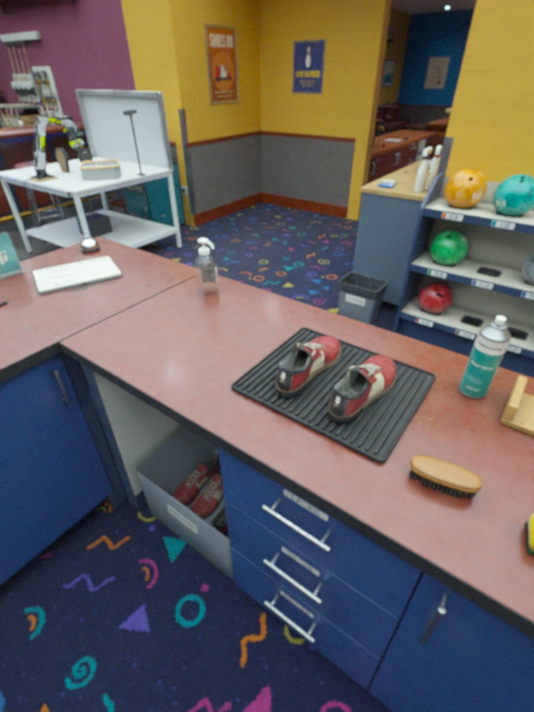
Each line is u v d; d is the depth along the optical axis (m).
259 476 0.901
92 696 1.217
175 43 3.876
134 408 1.469
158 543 1.611
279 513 0.929
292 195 5.471
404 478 0.789
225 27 4.262
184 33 3.916
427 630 0.718
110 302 1.404
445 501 0.747
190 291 1.470
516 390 0.913
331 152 4.860
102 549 1.592
